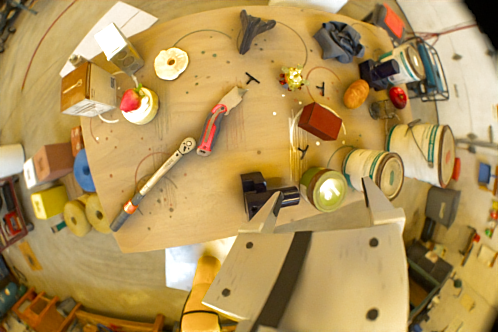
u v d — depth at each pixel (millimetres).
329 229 1247
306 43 285
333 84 312
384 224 79
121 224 349
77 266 1275
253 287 93
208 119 307
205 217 378
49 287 1425
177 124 326
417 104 977
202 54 289
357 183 314
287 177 363
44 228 1150
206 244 579
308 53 292
